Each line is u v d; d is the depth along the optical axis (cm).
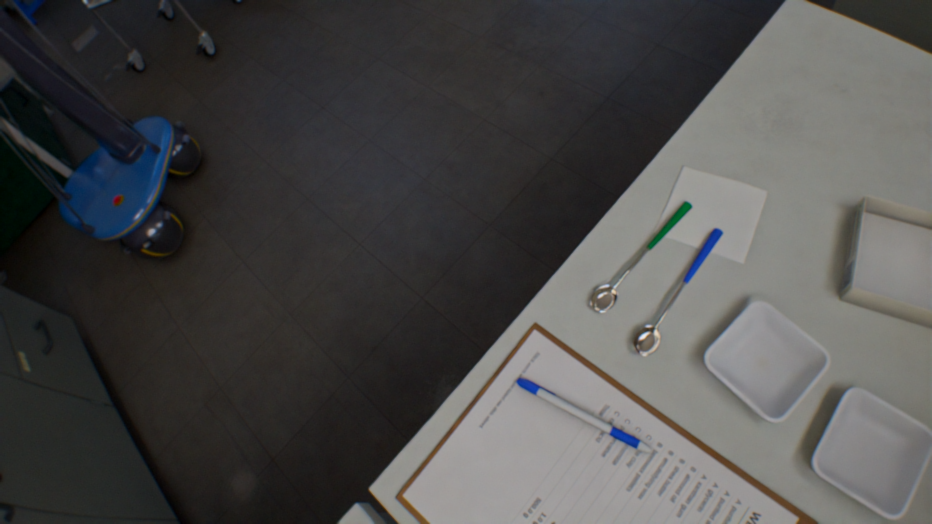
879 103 57.6
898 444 41.2
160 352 168.1
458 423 49.6
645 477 44.2
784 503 41.1
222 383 158.0
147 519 119.5
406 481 48.4
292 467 141.3
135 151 174.7
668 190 57.6
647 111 175.4
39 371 129.5
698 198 56.3
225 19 257.9
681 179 57.9
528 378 50.3
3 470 87.9
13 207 193.9
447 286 158.8
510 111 187.2
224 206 193.3
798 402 43.0
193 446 149.7
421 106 197.1
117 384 165.5
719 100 62.0
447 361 147.5
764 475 42.8
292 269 173.1
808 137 57.3
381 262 167.5
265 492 139.3
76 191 176.9
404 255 167.1
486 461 47.4
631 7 201.2
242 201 192.5
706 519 41.7
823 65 61.6
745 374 46.9
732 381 46.0
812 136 57.2
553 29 203.3
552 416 48.2
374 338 155.3
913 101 56.8
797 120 58.6
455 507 46.0
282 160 198.4
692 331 49.8
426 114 194.6
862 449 41.9
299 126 205.5
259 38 241.8
